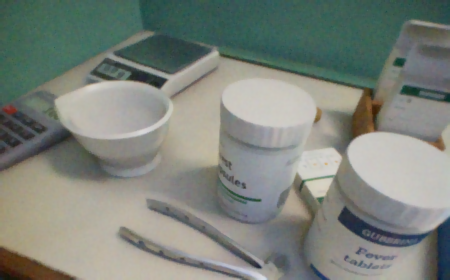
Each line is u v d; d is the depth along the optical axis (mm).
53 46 449
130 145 277
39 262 255
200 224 282
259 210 282
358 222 194
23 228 275
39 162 335
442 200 171
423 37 351
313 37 524
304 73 532
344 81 517
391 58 368
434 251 293
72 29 470
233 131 225
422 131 334
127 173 324
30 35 411
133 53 464
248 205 277
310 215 313
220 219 300
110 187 318
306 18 507
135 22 600
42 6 413
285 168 245
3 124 348
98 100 326
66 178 322
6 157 318
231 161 248
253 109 222
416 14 451
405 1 445
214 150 374
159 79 428
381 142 205
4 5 369
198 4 554
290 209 317
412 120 327
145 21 615
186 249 273
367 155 194
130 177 328
